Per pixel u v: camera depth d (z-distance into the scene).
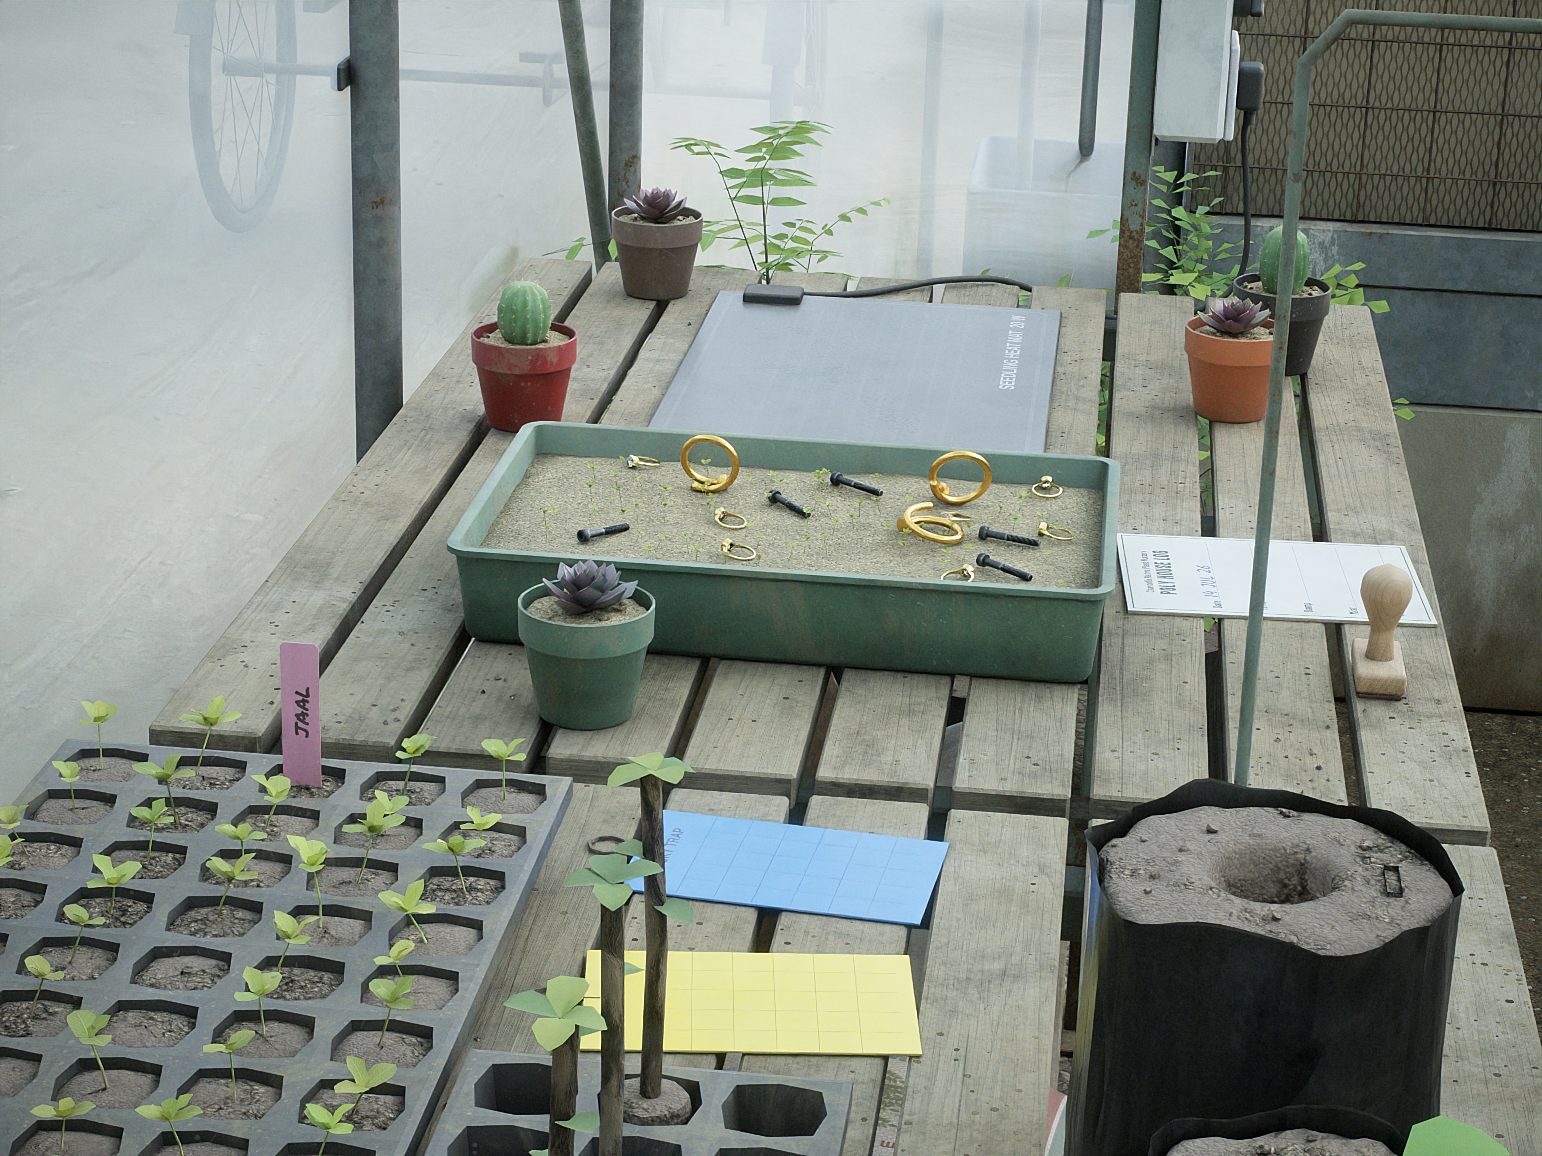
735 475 2.053
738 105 3.842
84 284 1.909
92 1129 1.281
